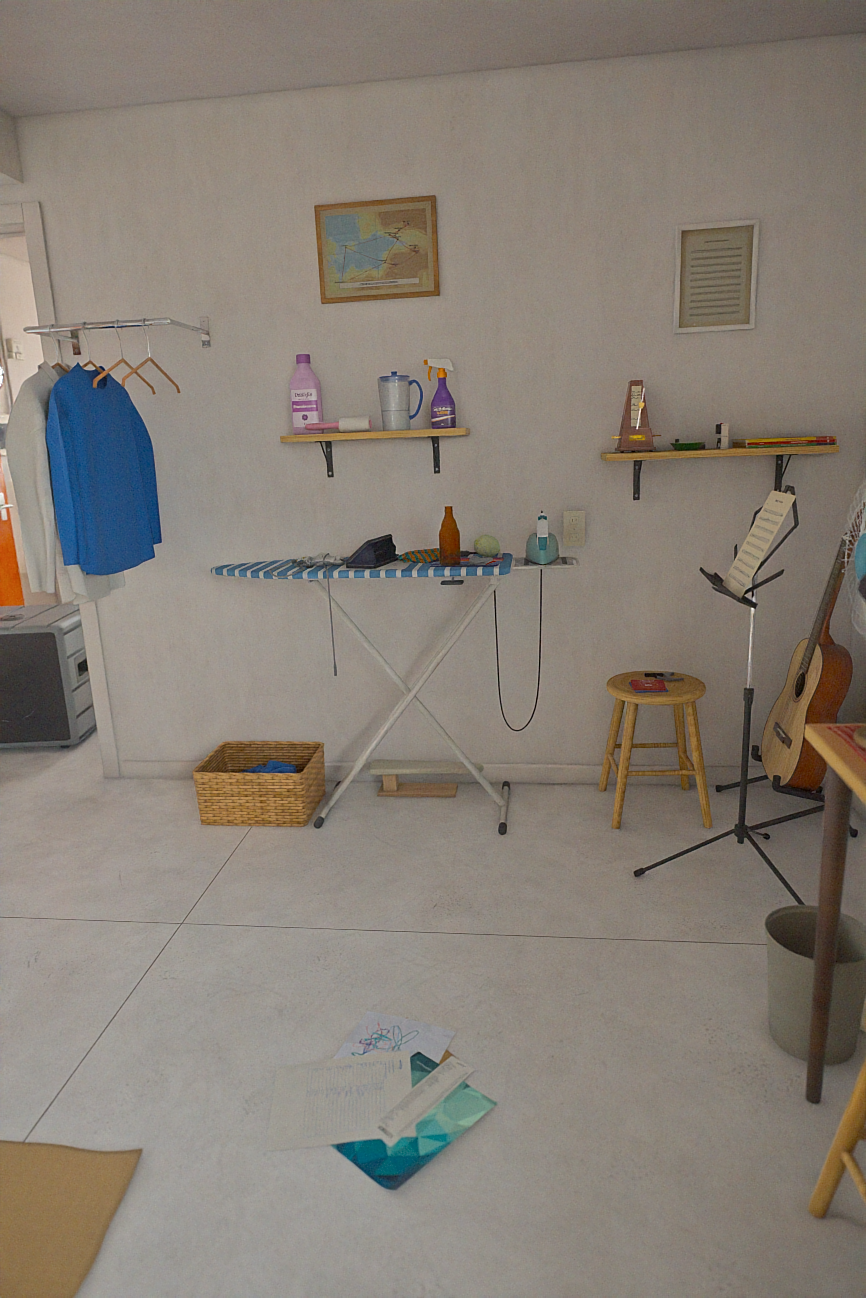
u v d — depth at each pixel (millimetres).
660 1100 1604
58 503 2485
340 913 2290
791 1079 1642
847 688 2509
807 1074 1580
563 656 2978
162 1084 1698
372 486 2914
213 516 3013
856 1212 1360
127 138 2733
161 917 2307
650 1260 1295
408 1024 1835
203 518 3019
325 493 2941
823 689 2520
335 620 3052
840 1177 1314
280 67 2476
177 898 2402
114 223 2805
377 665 3075
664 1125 1546
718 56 2471
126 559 2808
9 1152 1539
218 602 3092
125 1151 1523
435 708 3088
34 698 3567
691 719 2653
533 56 2474
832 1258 1287
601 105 2540
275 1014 1893
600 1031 1796
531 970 2011
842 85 2450
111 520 2706
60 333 2919
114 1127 1595
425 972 2020
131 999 1966
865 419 2664
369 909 2303
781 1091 1613
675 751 3013
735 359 2668
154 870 2568
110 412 2706
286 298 2795
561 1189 1424
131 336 2891
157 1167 1502
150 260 2820
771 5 2233
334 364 2828
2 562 4331
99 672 3209
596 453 2793
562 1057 1726
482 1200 1410
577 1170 1459
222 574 2735
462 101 2585
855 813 2748
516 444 2818
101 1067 1752
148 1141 1559
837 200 2524
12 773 3407
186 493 3004
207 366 2883
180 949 2156
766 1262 1285
